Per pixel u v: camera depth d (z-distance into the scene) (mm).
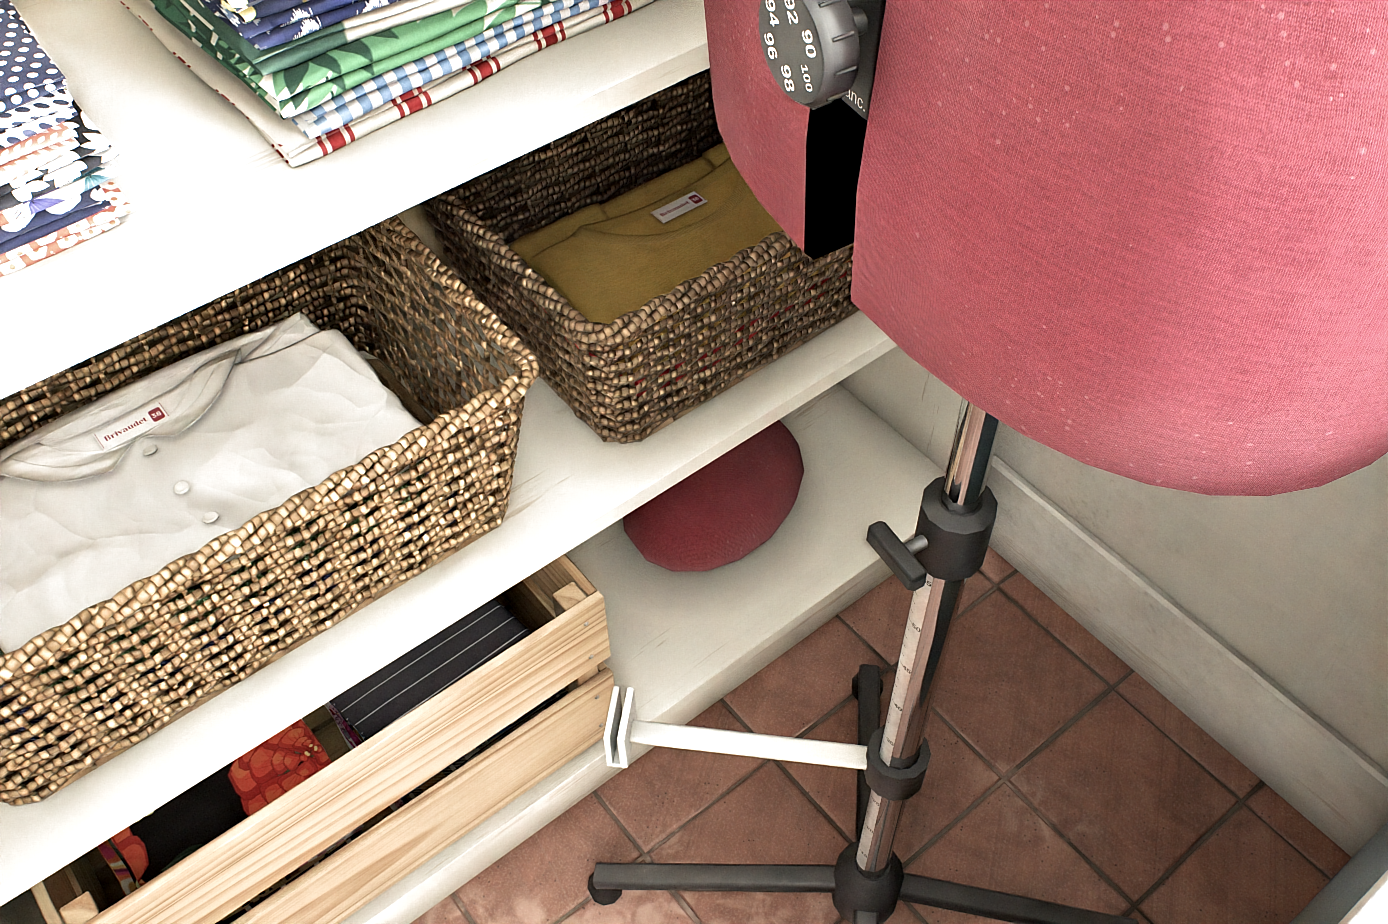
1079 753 1283
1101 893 1192
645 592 1267
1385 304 350
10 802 752
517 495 915
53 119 537
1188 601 1240
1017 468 1356
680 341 866
